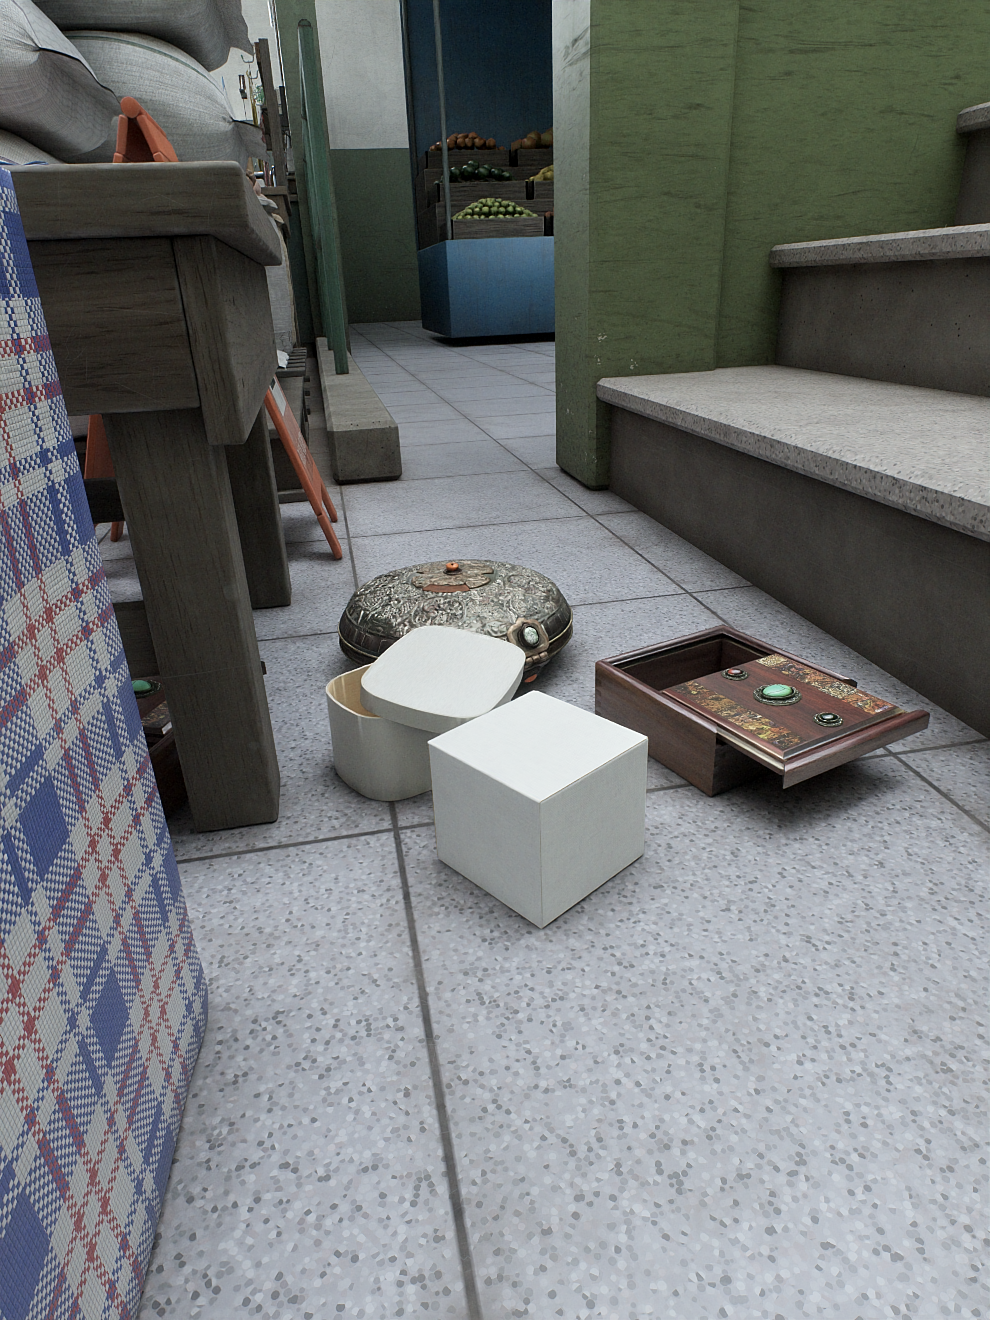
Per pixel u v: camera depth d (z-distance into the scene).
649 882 0.538
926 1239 0.334
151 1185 0.341
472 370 3.849
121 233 0.422
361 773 0.636
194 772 0.587
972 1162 0.362
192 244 0.441
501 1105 0.396
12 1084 0.251
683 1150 0.372
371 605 0.806
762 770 0.642
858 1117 0.383
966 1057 0.410
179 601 0.537
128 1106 0.332
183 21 1.689
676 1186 0.358
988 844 0.559
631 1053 0.420
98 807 0.332
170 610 0.538
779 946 0.482
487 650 0.700
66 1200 0.273
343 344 2.587
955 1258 0.327
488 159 5.772
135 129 1.027
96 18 1.637
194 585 0.535
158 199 0.418
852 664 0.822
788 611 0.957
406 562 1.190
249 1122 0.394
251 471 0.970
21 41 1.187
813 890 0.525
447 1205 0.354
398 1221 0.349
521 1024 0.439
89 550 0.334
